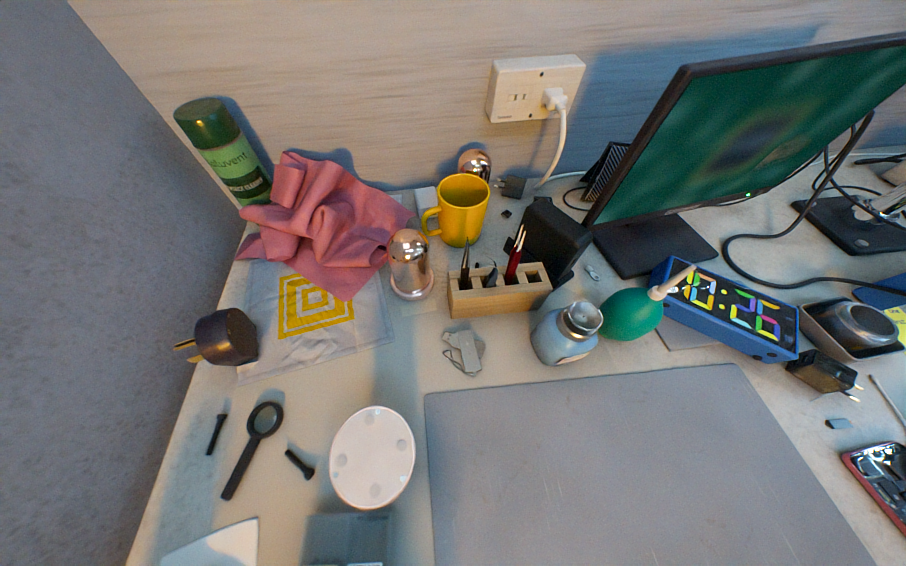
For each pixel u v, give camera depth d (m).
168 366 0.365
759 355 0.341
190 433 0.318
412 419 0.321
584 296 0.404
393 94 0.403
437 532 0.265
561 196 0.522
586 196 0.508
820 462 0.290
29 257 0.245
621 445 0.301
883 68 0.262
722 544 0.256
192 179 0.438
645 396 0.327
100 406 0.286
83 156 0.294
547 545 0.259
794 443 0.300
